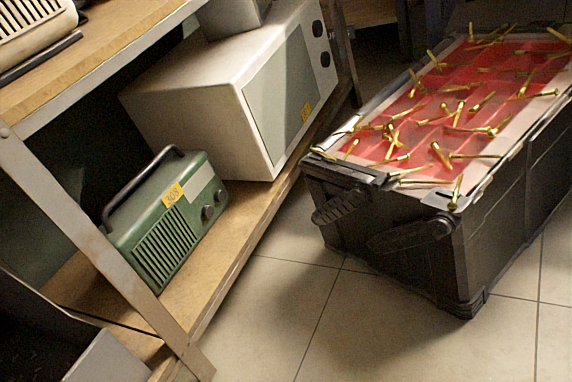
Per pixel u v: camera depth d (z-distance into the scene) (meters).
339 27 1.153
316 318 0.784
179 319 0.734
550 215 0.773
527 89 0.726
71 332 0.710
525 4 1.436
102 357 0.590
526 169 0.647
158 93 0.887
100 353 0.587
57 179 0.966
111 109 1.072
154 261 0.765
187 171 0.823
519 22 1.360
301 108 1.006
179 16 0.647
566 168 0.746
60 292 0.908
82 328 0.651
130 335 0.746
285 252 0.940
